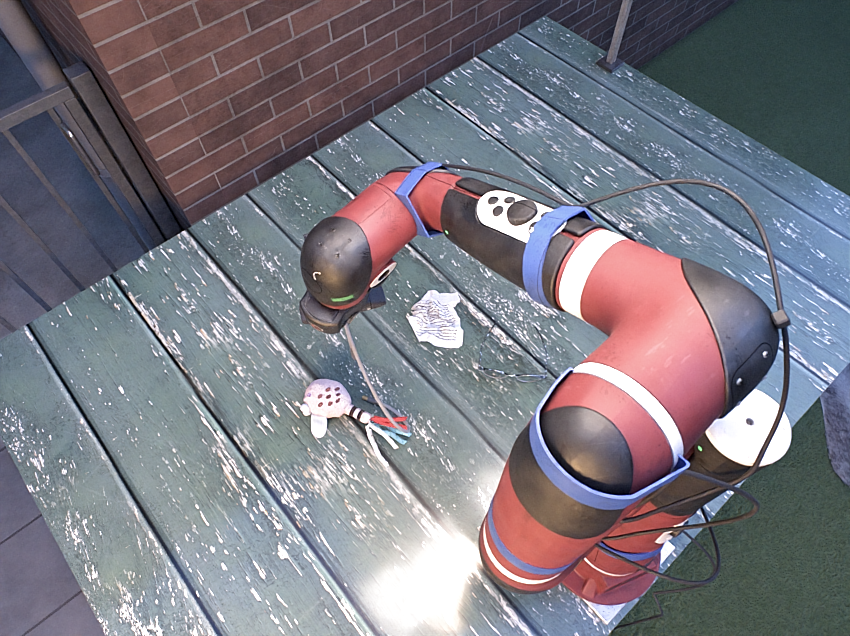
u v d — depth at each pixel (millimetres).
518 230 599
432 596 1075
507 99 1742
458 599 1072
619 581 1007
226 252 1480
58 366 1329
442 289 1410
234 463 1208
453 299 1394
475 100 1743
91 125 1519
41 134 2826
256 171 1740
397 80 1883
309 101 1700
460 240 671
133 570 1109
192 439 1236
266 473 1196
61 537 1142
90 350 1348
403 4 1697
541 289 586
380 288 918
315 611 1067
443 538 1125
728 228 1484
